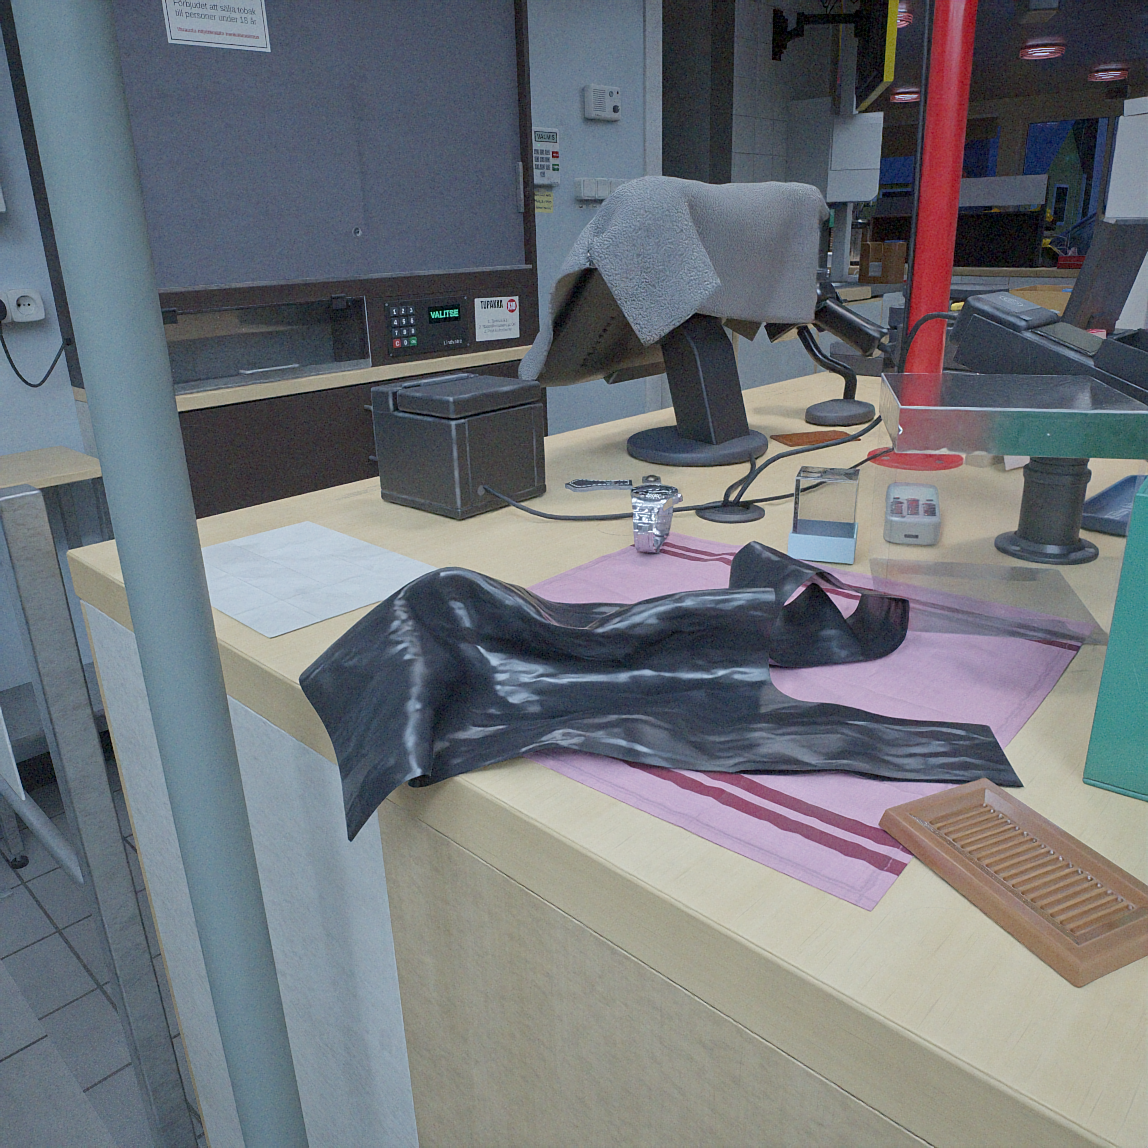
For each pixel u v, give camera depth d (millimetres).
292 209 1950
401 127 2113
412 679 491
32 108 410
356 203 2054
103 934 981
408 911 562
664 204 928
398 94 2089
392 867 561
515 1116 538
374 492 1024
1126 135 1883
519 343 2483
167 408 467
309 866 651
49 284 1959
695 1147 424
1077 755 483
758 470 907
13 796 1208
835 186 4203
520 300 2452
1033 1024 321
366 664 514
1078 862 390
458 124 2222
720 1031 390
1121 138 1891
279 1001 608
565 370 1088
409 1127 653
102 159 418
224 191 1839
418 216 2199
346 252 2063
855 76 4399
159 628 492
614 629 530
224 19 1764
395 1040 629
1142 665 425
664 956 402
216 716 523
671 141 4194
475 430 895
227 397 1909
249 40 1807
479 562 796
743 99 3977
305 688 533
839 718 511
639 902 404
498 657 560
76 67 403
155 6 1672
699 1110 414
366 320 2127
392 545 846
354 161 2028
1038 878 384
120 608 789
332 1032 708
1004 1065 306
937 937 363
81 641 2171
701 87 4016
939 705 537
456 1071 576
